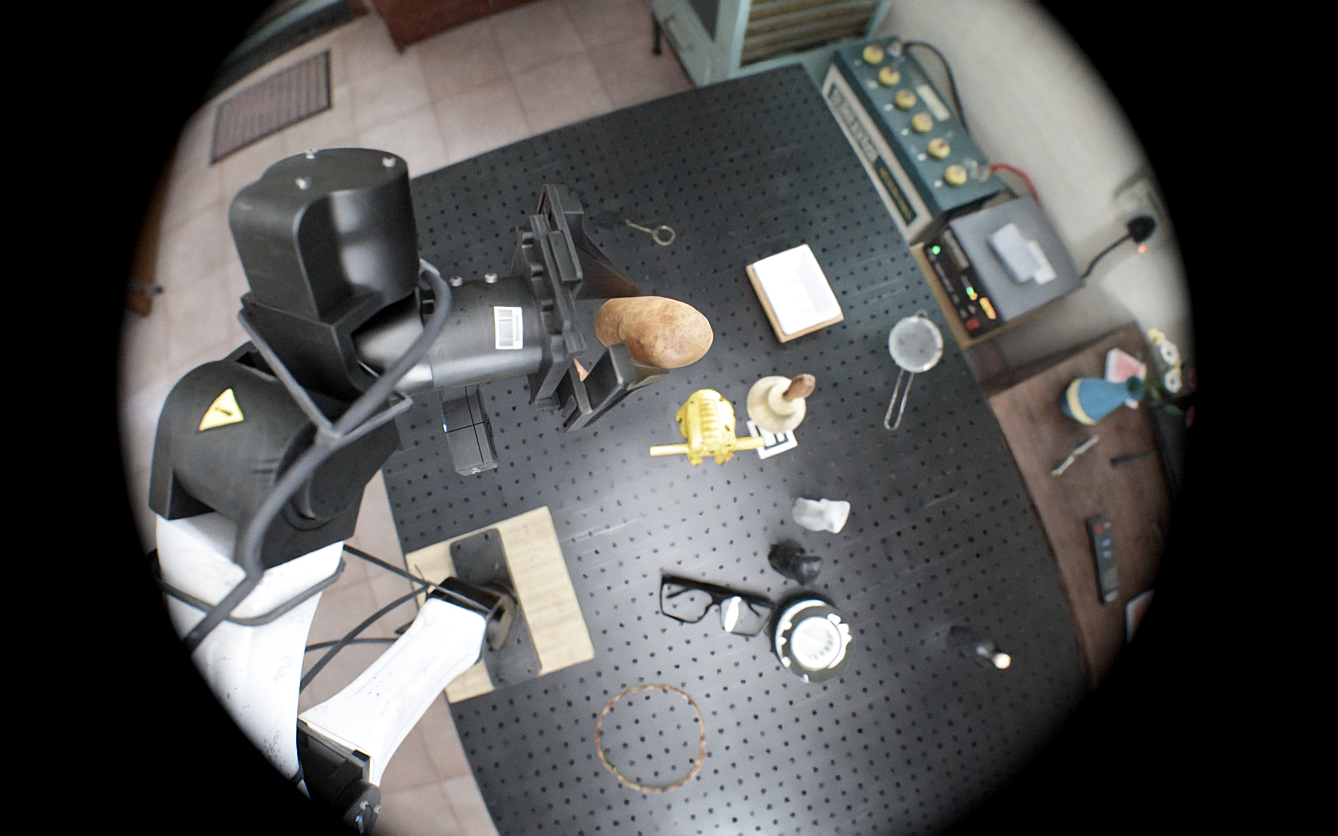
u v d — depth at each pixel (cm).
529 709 58.6
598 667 59.8
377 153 19.1
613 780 56.5
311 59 169.3
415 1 149.7
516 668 57.5
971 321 98.4
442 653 39.0
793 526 63.7
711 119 78.0
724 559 62.8
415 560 61.3
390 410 18.8
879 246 72.8
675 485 64.9
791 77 80.1
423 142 158.9
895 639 60.3
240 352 19.0
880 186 116.6
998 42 92.4
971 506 64.0
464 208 74.4
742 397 67.6
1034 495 78.7
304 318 16.9
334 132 160.9
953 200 99.5
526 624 58.9
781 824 55.0
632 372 23.0
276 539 15.4
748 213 74.0
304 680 28.9
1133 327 85.8
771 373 68.3
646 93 162.6
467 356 23.2
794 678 59.4
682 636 60.7
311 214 15.1
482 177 75.7
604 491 64.8
